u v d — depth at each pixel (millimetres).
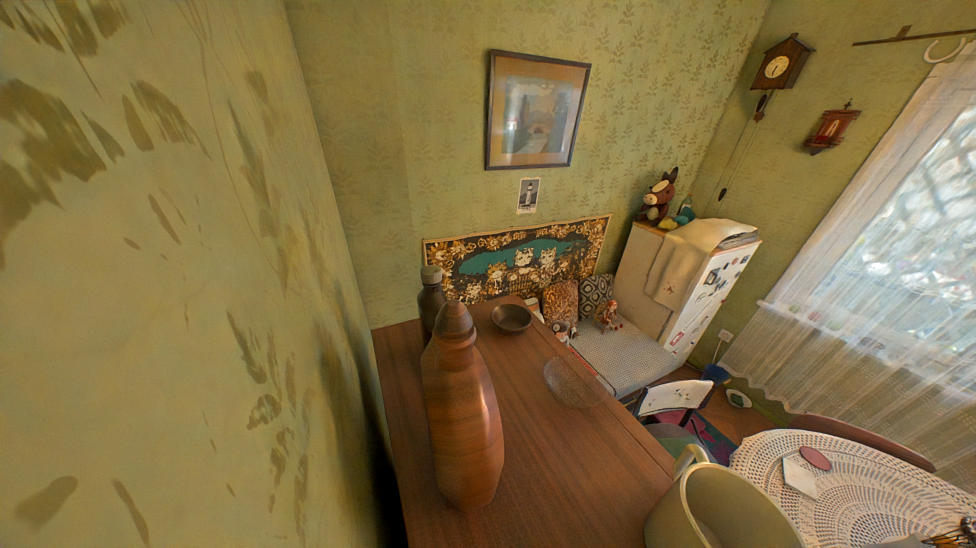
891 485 1027
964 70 1179
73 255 52
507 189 1497
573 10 1195
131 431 56
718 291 1822
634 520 295
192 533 65
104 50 71
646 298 1980
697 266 1628
